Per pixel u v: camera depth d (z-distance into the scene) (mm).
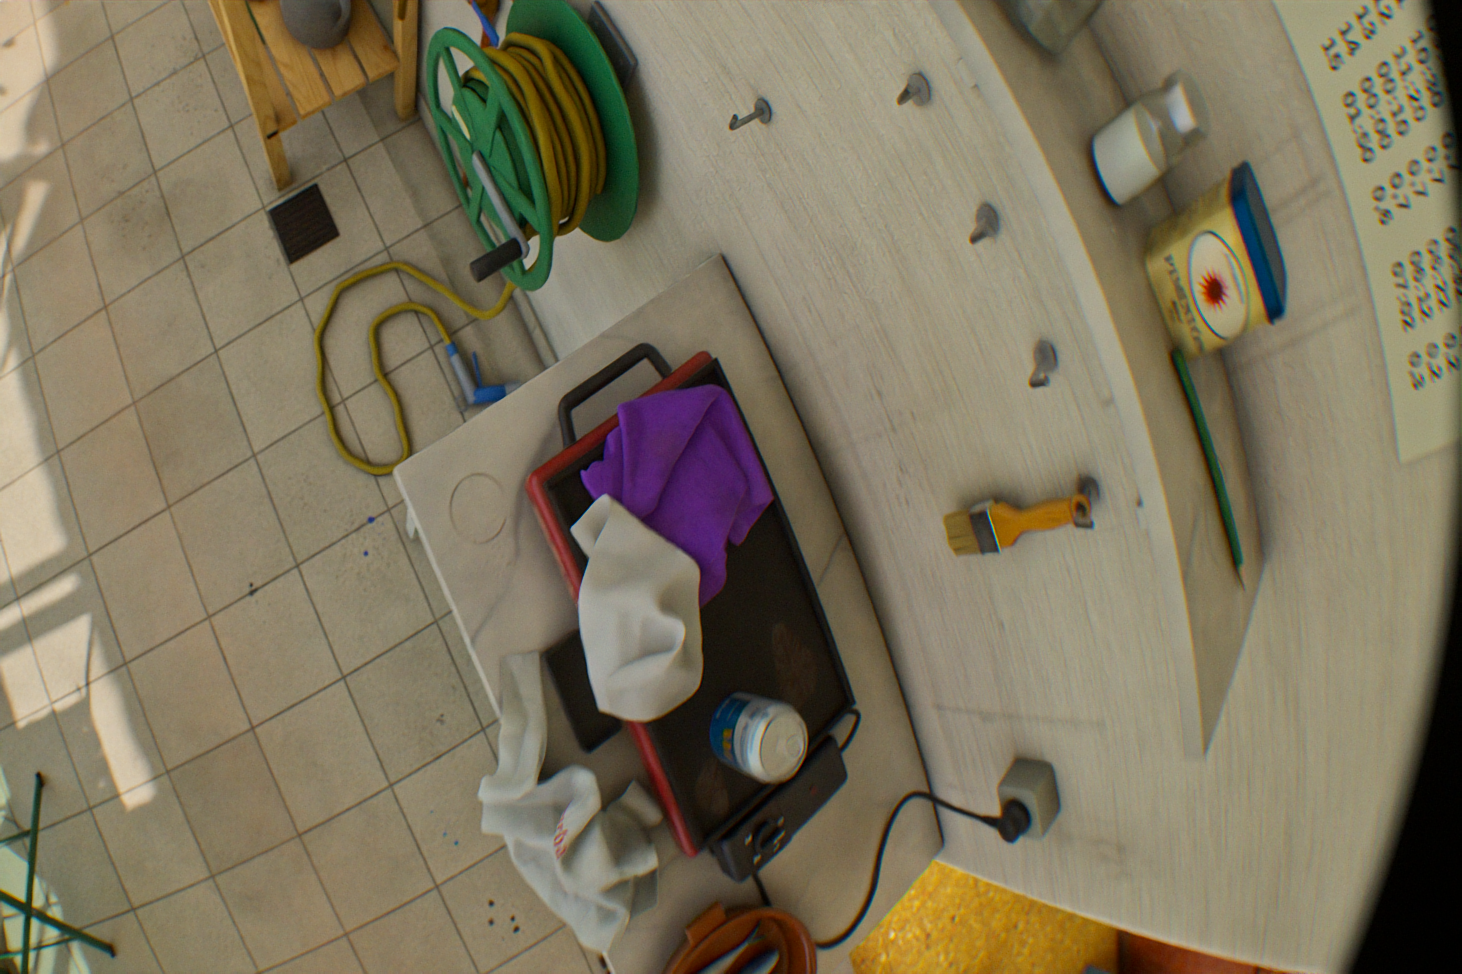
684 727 610
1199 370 184
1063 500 346
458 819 1421
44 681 1517
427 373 1666
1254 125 126
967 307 439
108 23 1964
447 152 1099
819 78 529
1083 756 350
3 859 1402
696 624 628
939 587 560
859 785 635
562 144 865
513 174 873
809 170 592
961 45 245
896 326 540
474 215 1088
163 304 1733
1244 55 120
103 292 1748
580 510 667
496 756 1452
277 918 1373
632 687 608
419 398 1653
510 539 733
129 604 1560
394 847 1410
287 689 1506
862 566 700
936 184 434
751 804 576
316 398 1662
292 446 1637
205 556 1583
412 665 1510
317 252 1748
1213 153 164
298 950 1352
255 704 1499
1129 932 935
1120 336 192
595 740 670
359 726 1481
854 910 593
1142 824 258
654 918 621
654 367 719
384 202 1774
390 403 1652
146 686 1513
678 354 773
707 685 618
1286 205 111
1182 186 196
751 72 620
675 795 595
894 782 629
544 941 1334
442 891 1379
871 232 535
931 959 1181
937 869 1258
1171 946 685
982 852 518
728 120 691
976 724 521
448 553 733
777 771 493
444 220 1756
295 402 1661
